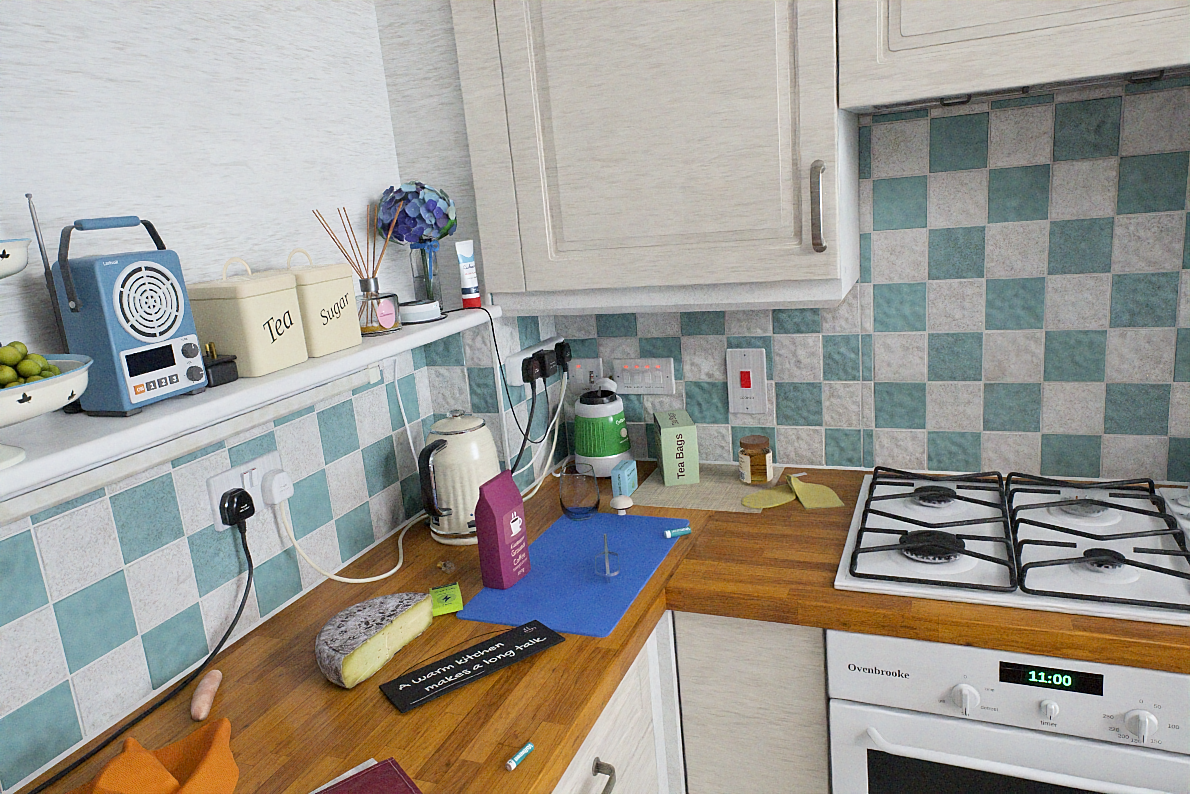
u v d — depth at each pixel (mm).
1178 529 1341
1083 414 1660
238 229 1368
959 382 1731
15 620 1054
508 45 1578
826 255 1460
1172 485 1628
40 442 946
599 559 1512
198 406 1058
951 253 1675
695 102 1478
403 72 1695
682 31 1457
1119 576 1284
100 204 1153
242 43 1376
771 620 1339
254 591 1400
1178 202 1522
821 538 1527
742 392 1894
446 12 1629
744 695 1413
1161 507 1467
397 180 1751
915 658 1268
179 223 1267
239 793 1004
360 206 1644
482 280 1745
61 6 1107
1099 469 1675
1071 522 1483
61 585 1102
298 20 1491
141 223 1209
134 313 1031
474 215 1715
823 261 1464
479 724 1085
